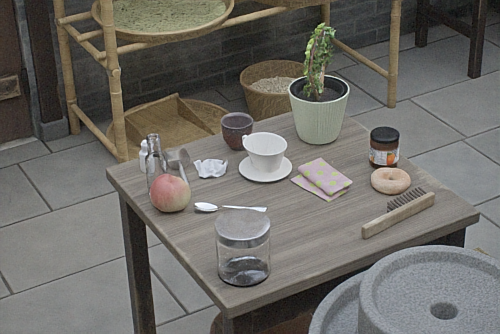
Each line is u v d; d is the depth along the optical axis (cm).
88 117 399.9
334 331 196.3
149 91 408.7
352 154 238.7
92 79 393.3
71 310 307.4
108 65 334.9
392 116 400.3
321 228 214.4
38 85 380.1
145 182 231.2
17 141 392.4
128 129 388.2
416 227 213.7
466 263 192.9
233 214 199.5
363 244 209.3
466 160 371.6
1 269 325.3
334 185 224.0
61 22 363.7
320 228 214.4
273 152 233.4
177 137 389.4
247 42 421.4
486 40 455.9
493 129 390.4
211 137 247.2
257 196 225.2
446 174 364.2
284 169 231.4
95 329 299.8
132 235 241.8
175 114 403.5
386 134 230.2
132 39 345.6
